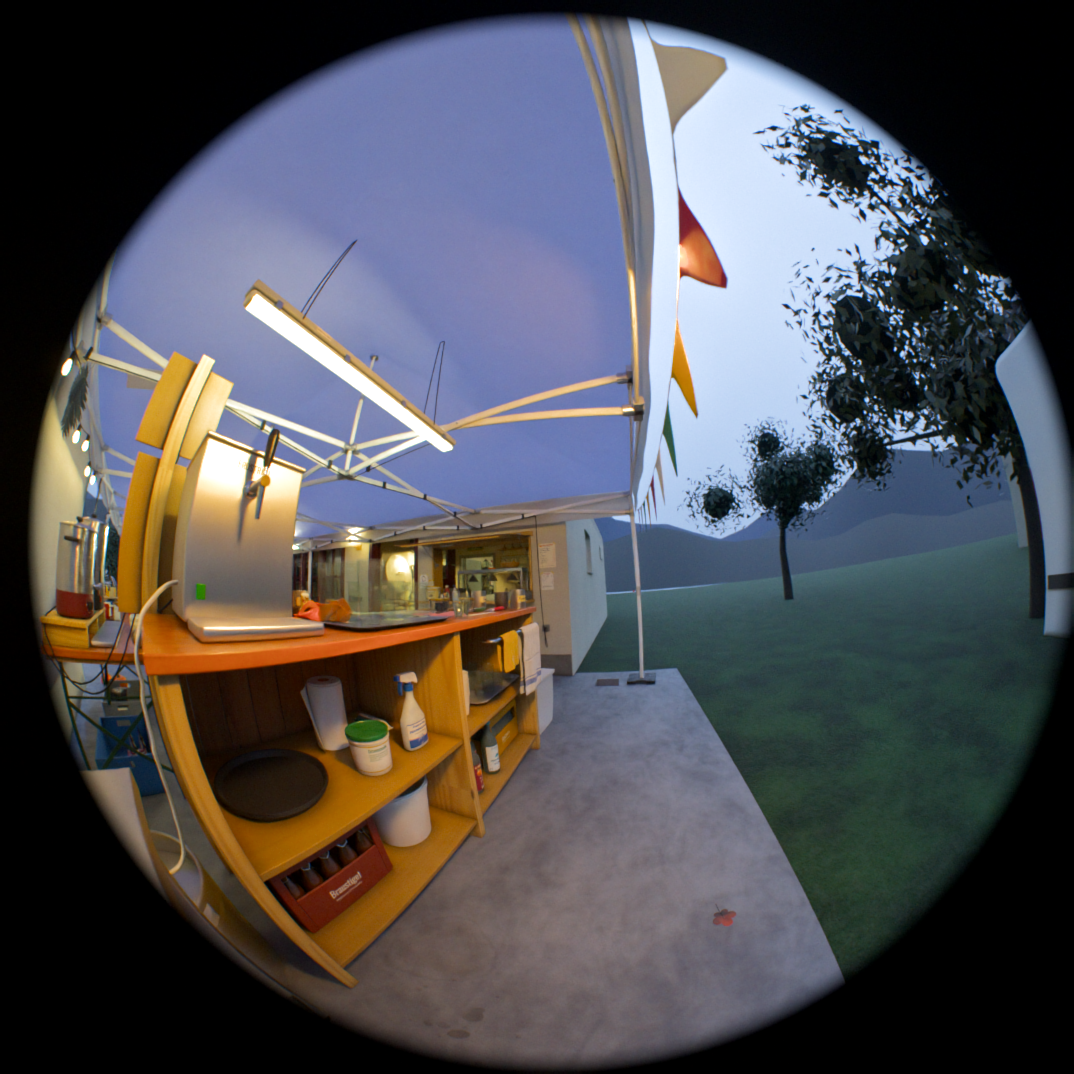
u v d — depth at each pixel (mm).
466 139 268
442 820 782
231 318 591
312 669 826
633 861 640
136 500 248
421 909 375
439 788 870
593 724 1967
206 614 329
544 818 952
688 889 444
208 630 250
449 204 526
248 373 1090
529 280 884
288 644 377
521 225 619
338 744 653
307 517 2909
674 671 3063
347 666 1002
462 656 1833
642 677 2905
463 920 366
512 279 888
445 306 1090
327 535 4427
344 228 518
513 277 877
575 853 721
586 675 3312
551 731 1892
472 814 824
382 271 855
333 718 670
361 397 1790
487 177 422
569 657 3369
